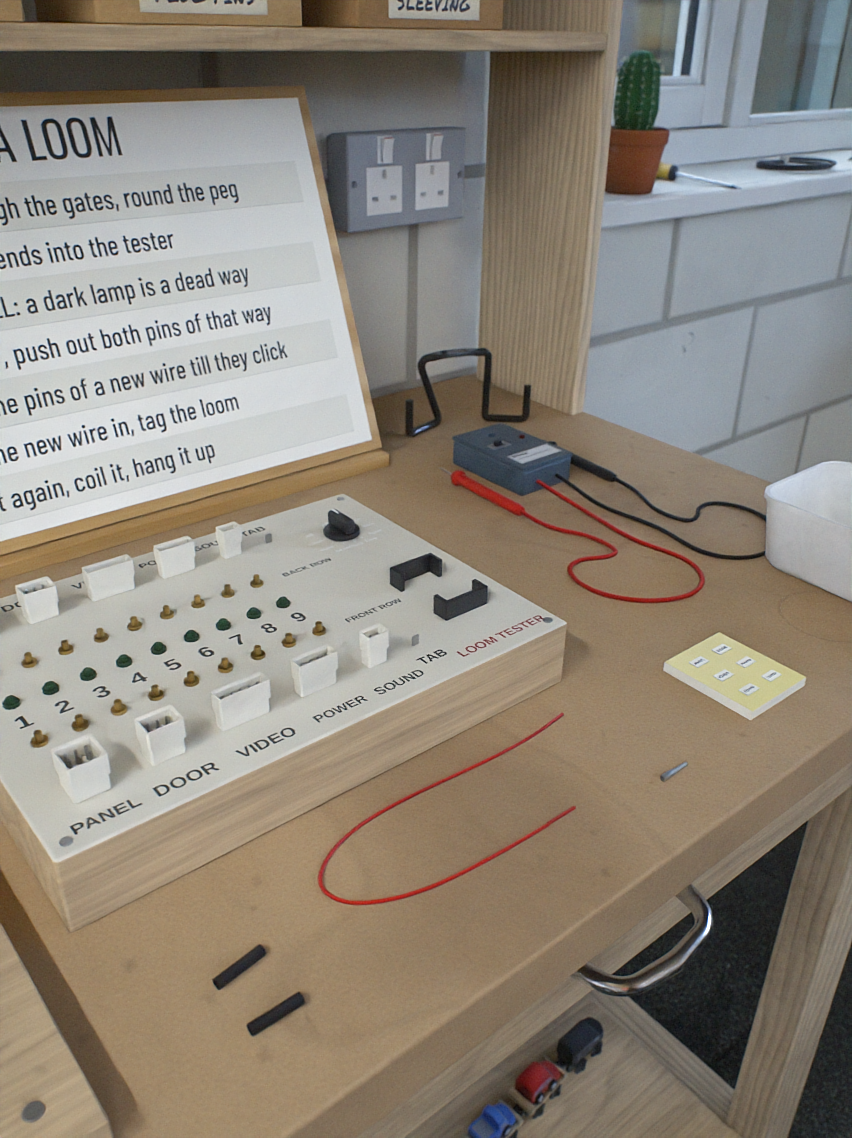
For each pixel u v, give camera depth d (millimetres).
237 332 831
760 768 557
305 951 442
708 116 1542
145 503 794
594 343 1304
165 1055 396
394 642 582
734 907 1626
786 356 1622
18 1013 392
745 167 1527
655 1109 1082
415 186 975
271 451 858
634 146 1213
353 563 665
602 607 708
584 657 652
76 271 749
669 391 1450
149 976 429
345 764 523
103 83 794
